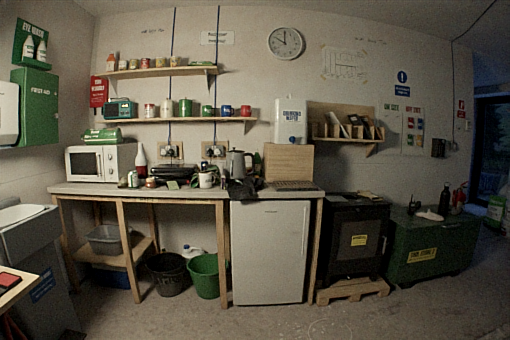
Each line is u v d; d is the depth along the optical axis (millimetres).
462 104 2049
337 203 1618
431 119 2049
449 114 2058
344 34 1872
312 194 1420
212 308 1545
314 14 1828
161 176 1522
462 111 2060
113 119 1755
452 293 1497
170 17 1743
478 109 3668
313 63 1895
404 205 2158
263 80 1888
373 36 1890
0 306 408
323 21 1843
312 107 1936
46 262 927
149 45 1767
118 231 1813
